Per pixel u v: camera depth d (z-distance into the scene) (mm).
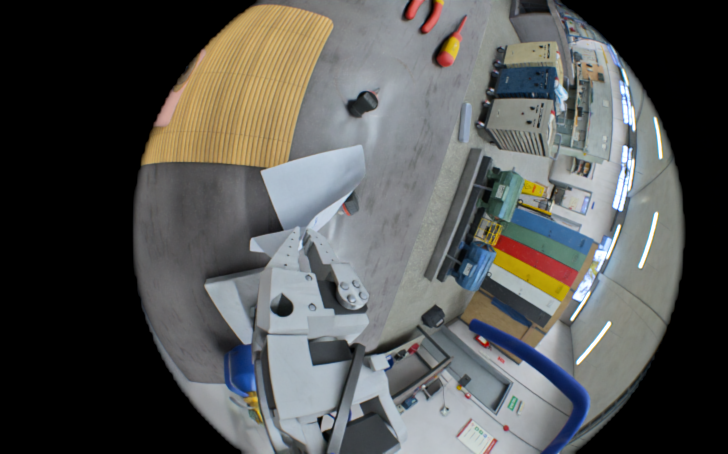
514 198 1541
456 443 1209
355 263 319
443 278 1985
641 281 1599
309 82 149
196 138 88
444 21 191
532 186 2835
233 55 68
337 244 278
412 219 370
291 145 174
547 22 799
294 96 146
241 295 178
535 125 1137
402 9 145
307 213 224
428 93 260
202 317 144
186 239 114
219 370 169
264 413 73
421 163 322
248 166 149
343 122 203
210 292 142
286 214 204
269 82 118
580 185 4887
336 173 227
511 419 1535
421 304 2456
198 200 116
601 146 2754
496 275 3071
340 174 230
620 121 2983
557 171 5604
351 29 135
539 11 891
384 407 60
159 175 62
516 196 1533
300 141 179
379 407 61
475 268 1734
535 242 2568
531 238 2627
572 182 5140
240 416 258
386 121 241
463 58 262
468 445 1167
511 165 2640
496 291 3033
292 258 100
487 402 1993
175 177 84
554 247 2312
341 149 218
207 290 138
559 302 2135
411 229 381
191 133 80
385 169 279
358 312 99
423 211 382
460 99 311
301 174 197
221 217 145
